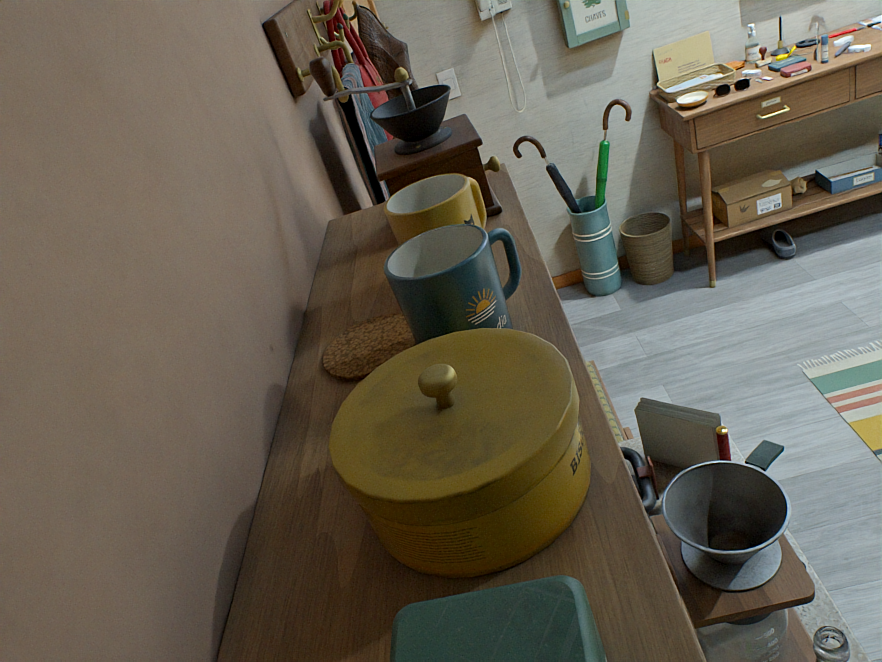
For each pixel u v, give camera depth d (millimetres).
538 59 2772
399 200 632
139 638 319
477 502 326
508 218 728
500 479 324
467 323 487
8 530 265
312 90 1060
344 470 363
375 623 357
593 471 396
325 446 499
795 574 683
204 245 513
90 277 363
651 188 3087
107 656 296
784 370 2395
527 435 340
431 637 277
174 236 470
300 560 412
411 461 353
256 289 590
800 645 780
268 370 564
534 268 619
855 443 2051
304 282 731
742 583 689
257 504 469
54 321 326
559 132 2935
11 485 272
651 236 2948
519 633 266
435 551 353
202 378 451
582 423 432
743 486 723
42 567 276
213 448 438
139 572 333
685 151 3001
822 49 2460
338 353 595
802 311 2622
